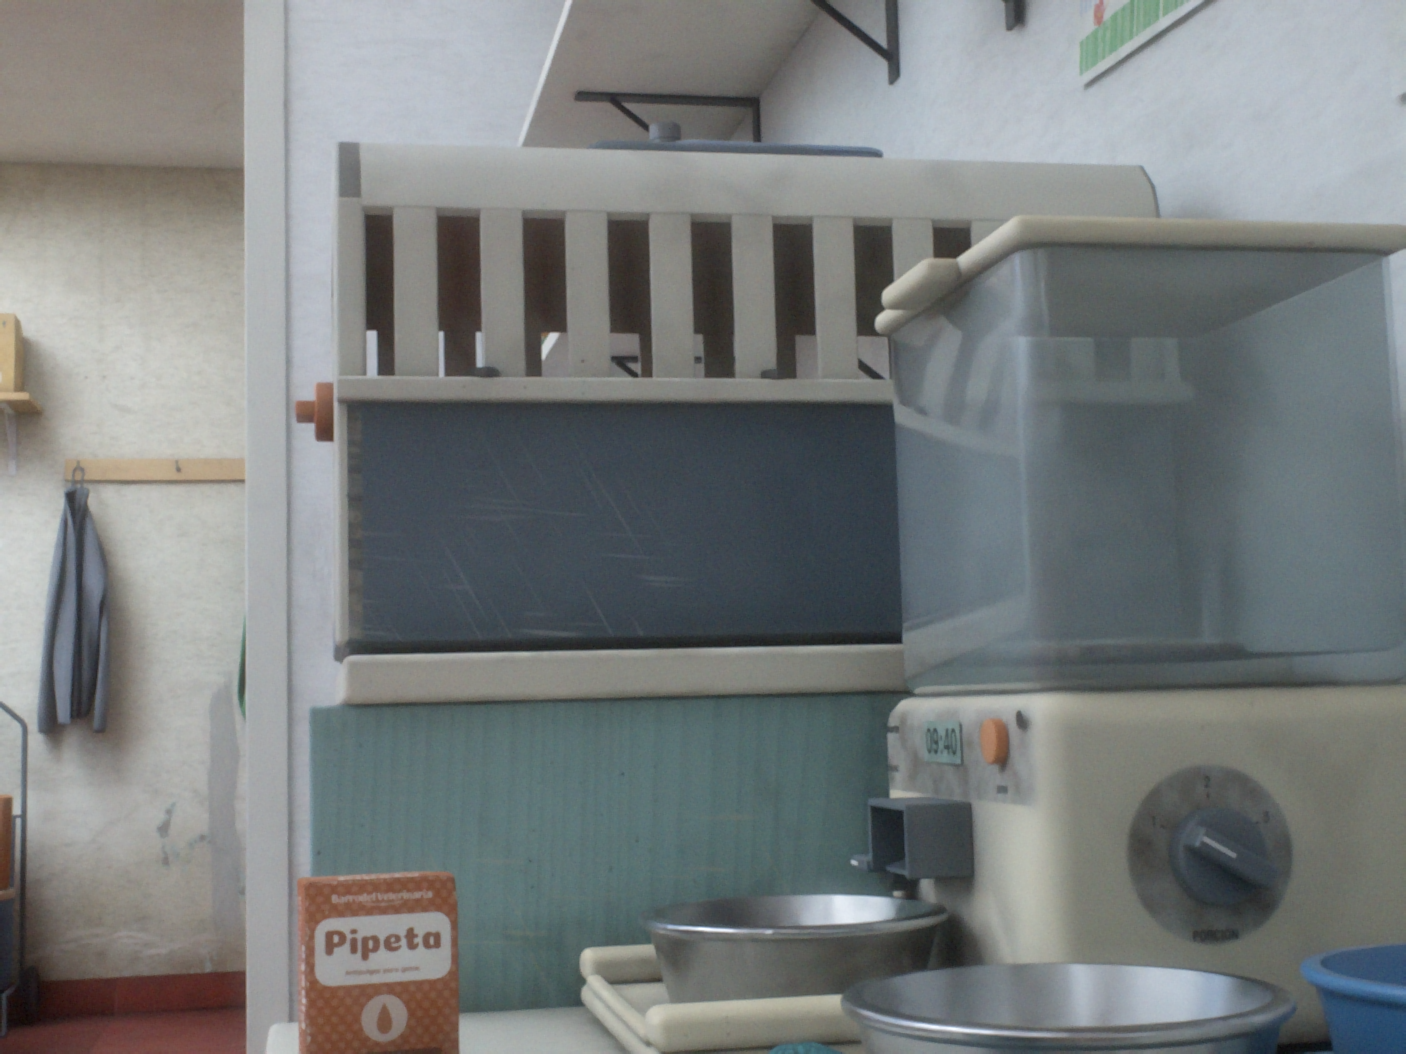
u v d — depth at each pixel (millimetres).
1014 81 1350
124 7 4742
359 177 951
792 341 1290
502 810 850
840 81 1799
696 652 869
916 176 1012
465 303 1246
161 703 5925
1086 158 1225
